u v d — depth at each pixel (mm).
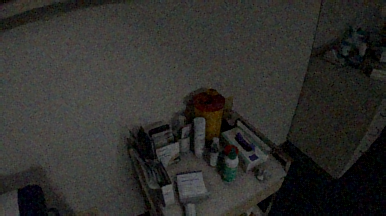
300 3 1074
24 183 829
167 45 845
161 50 844
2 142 693
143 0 706
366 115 1109
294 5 1060
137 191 1230
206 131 973
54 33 619
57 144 826
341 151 1345
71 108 782
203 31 889
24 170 800
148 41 798
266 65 1200
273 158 963
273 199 1032
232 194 824
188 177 867
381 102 999
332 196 1428
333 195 1433
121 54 773
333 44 1446
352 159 1342
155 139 905
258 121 1465
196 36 886
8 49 564
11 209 576
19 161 769
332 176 1466
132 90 875
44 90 694
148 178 734
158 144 902
